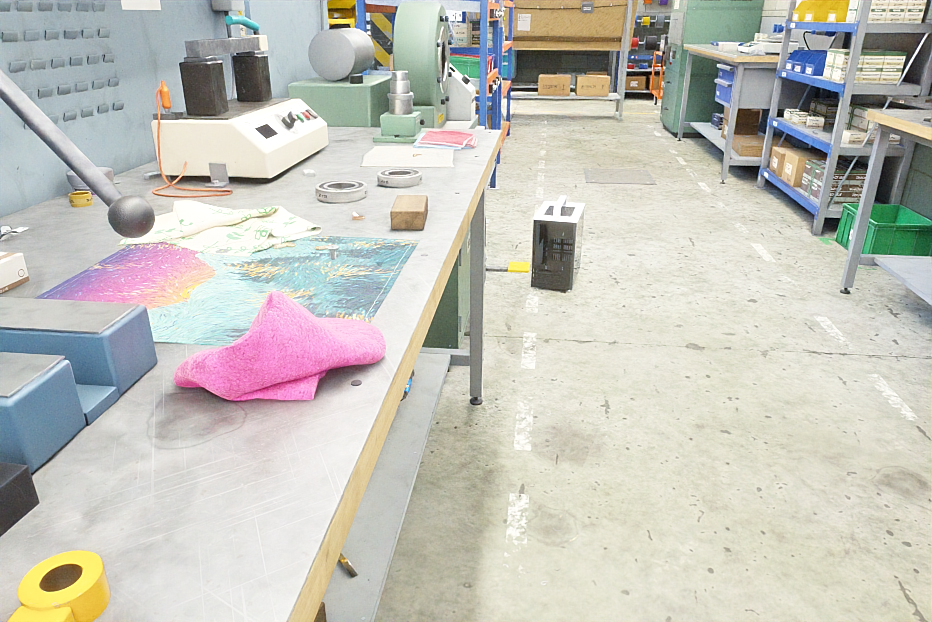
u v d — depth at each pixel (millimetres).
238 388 555
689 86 6764
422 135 1718
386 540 1379
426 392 1920
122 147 1385
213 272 848
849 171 3753
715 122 6387
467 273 2523
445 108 2389
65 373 504
